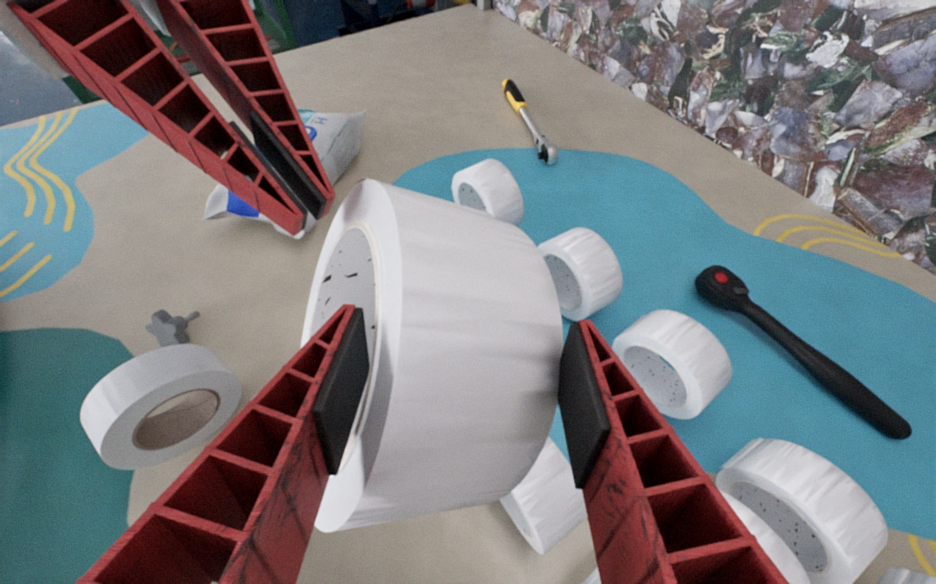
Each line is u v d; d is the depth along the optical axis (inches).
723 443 16.97
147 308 20.32
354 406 3.84
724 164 27.83
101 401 13.13
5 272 21.46
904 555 14.77
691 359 14.69
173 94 4.09
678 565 2.23
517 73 34.56
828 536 11.72
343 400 3.45
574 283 20.94
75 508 15.18
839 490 12.19
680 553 2.22
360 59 35.50
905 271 22.57
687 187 26.37
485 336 3.77
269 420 2.83
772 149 26.30
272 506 2.37
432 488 3.84
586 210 24.96
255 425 2.89
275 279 21.50
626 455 2.72
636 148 28.71
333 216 24.28
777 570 2.19
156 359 14.06
